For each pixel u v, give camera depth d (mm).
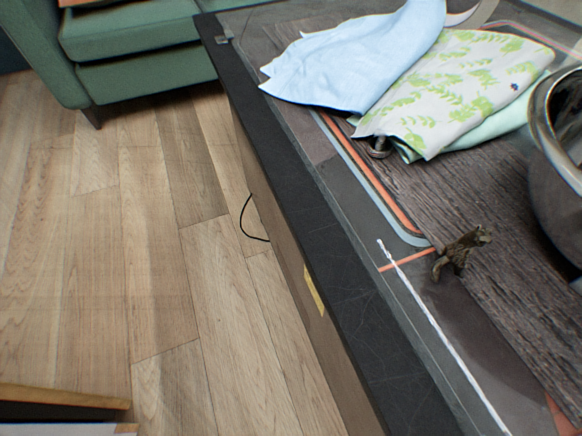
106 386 760
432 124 292
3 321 867
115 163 1250
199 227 1046
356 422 440
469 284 226
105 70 1170
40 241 1028
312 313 508
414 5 362
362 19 456
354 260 247
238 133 707
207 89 1568
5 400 390
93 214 1093
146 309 876
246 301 883
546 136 177
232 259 967
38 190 1171
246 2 1167
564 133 255
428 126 291
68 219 1082
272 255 972
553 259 237
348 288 233
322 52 389
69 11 1134
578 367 191
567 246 192
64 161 1266
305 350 798
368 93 326
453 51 375
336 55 374
